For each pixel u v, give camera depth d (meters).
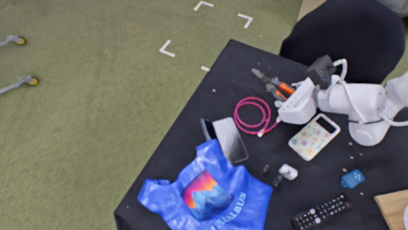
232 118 0.794
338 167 0.716
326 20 0.856
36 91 1.774
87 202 1.387
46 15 2.183
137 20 2.128
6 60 1.927
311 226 0.624
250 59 0.922
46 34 2.063
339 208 0.641
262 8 2.175
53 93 1.763
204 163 0.640
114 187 1.426
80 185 1.435
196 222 0.645
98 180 1.448
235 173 0.618
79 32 2.068
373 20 0.800
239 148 0.745
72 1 2.273
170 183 0.702
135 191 0.689
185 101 1.709
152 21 2.118
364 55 0.885
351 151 0.739
